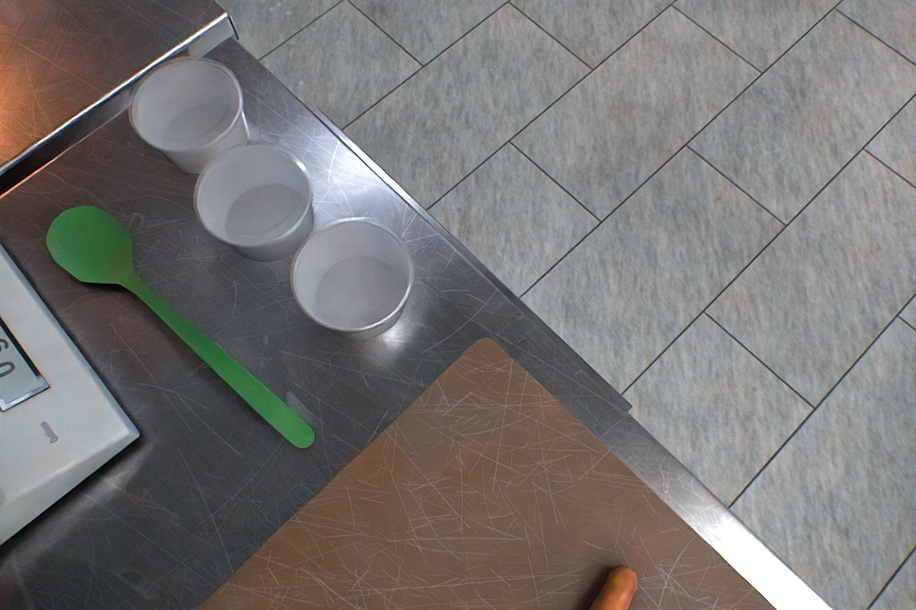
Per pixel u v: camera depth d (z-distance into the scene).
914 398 1.482
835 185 1.657
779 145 1.694
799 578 0.521
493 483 0.531
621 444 0.554
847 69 1.772
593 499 0.528
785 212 1.632
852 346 1.521
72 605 0.512
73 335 0.583
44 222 0.619
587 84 1.753
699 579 0.509
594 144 1.693
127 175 0.635
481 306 0.593
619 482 0.532
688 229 1.616
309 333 0.584
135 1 0.729
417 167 1.669
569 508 0.525
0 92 0.689
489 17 1.824
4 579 0.518
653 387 1.487
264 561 0.512
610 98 1.739
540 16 1.825
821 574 1.361
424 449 0.540
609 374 1.497
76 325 0.586
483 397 0.554
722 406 1.474
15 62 0.702
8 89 0.691
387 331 0.585
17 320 0.549
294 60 1.774
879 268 1.584
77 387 0.533
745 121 1.717
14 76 0.696
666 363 1.506
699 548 0.516
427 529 0.520
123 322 0.587
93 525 0.531
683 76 1.762
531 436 0.544
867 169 1.672
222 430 0.556
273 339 0.582
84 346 0.580
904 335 1.530
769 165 1.675
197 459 0.548
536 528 0.520
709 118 1.720
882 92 1.748
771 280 1.573
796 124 1.715
